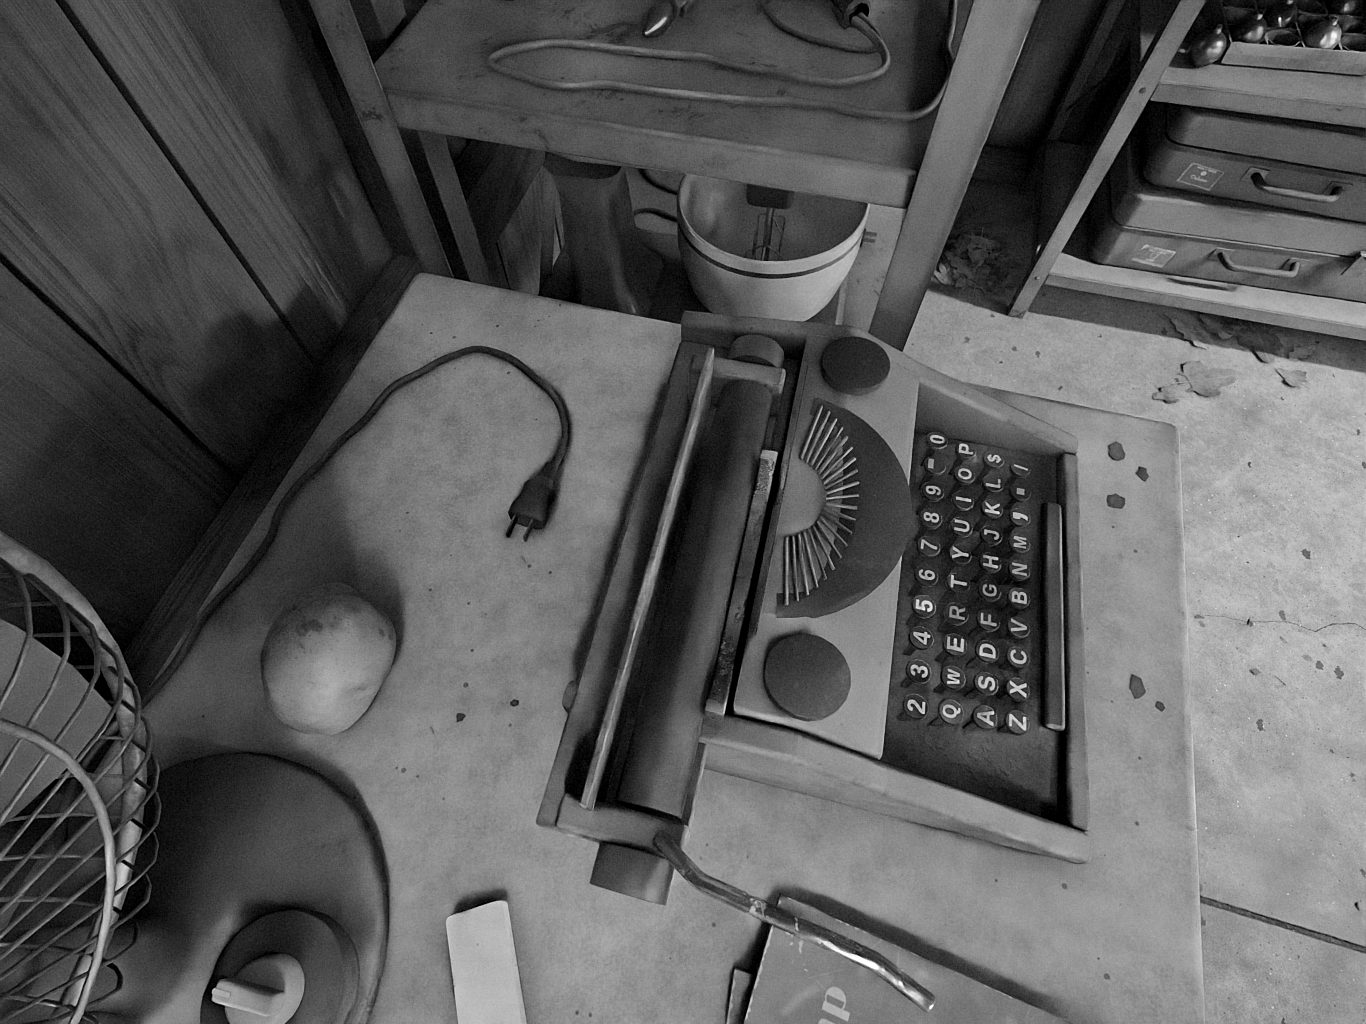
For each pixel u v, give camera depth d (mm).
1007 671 427
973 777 399
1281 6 1108
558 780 339
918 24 541
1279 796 1089
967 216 1733
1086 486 502
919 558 422
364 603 421
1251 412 1427
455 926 376
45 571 224
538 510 489
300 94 610
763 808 409
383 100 531
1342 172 1208
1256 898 1026
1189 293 1415
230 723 445
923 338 1555
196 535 619
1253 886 1033
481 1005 358
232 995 322
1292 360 1485
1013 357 1520
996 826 359
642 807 306
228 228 573
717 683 356
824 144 476
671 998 367
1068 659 422
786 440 413
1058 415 532
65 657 204
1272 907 1019
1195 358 1498
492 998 359
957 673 383
